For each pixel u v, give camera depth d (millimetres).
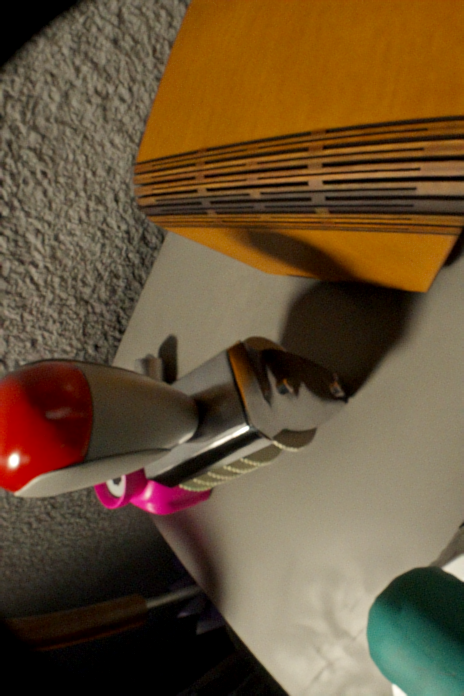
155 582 470
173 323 195
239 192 76
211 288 182
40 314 199
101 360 245
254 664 334
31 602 303
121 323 243
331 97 62
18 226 168
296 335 152
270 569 147
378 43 58
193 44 87
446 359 119
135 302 243
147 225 221
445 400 118
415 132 53
